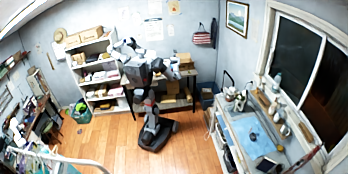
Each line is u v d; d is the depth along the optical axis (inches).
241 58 74.16
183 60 96.58
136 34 92.09
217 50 106.47
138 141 85.90
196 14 88.08
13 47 59.94
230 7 70.98
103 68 99.40
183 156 83.02
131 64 58.80
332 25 15.29
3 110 47.82
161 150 87.41
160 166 78.61
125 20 84.86
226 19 79.70
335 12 12.49
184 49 103.40
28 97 82.61
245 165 44.79
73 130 100.90
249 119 57.62
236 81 84.74
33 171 21.97
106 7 76.84
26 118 70.68
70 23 77.04
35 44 76.89
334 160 15.67
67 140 92.46
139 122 106.67
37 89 89.07
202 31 96.11
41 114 96.71
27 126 62.20
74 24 78.36
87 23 80.49
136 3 78.98
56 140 91.37
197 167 76.30
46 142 85.27
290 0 28.67
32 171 21.55
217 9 86.52
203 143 88.96
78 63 84.49
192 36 97.82
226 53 92.51
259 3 46.01
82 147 88.47
